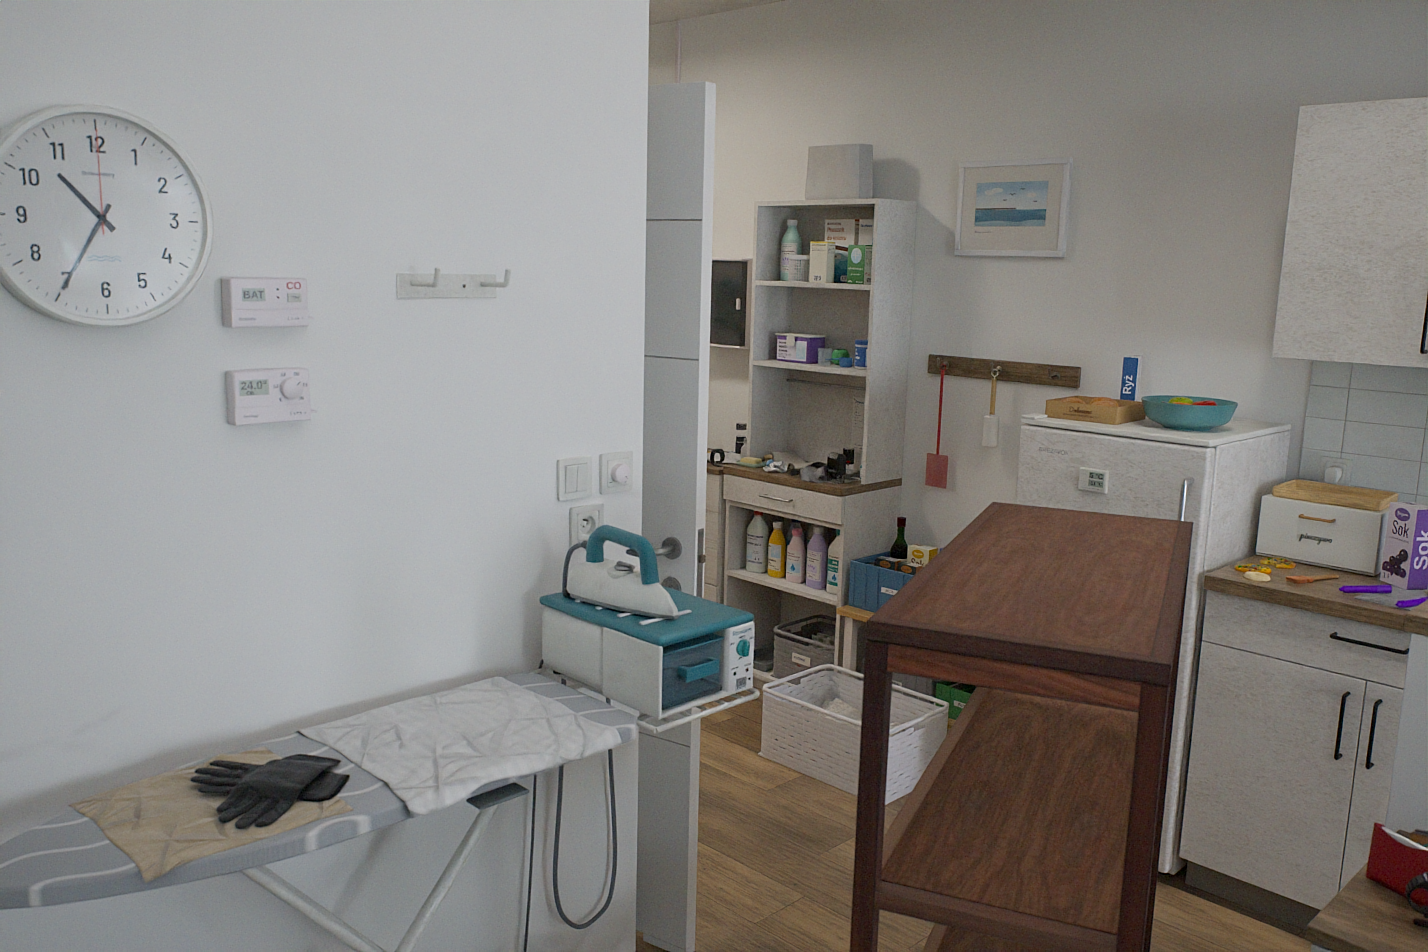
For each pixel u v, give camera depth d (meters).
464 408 2.117
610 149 2.264
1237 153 3.474
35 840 1.536
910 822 1.825
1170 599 1.703
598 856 2.519
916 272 4.319
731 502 4.650
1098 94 3.755
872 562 4.411
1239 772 3.066
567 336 2.257
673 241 2.575
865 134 4.412
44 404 1.633
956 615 1.597
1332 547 3.126
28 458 1.629
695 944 2.920
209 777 1.700
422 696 2.069
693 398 2.603
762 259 4.589
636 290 2.362
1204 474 3.028
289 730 1.967
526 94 2.112
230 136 1.758
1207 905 3.162
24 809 1.692
